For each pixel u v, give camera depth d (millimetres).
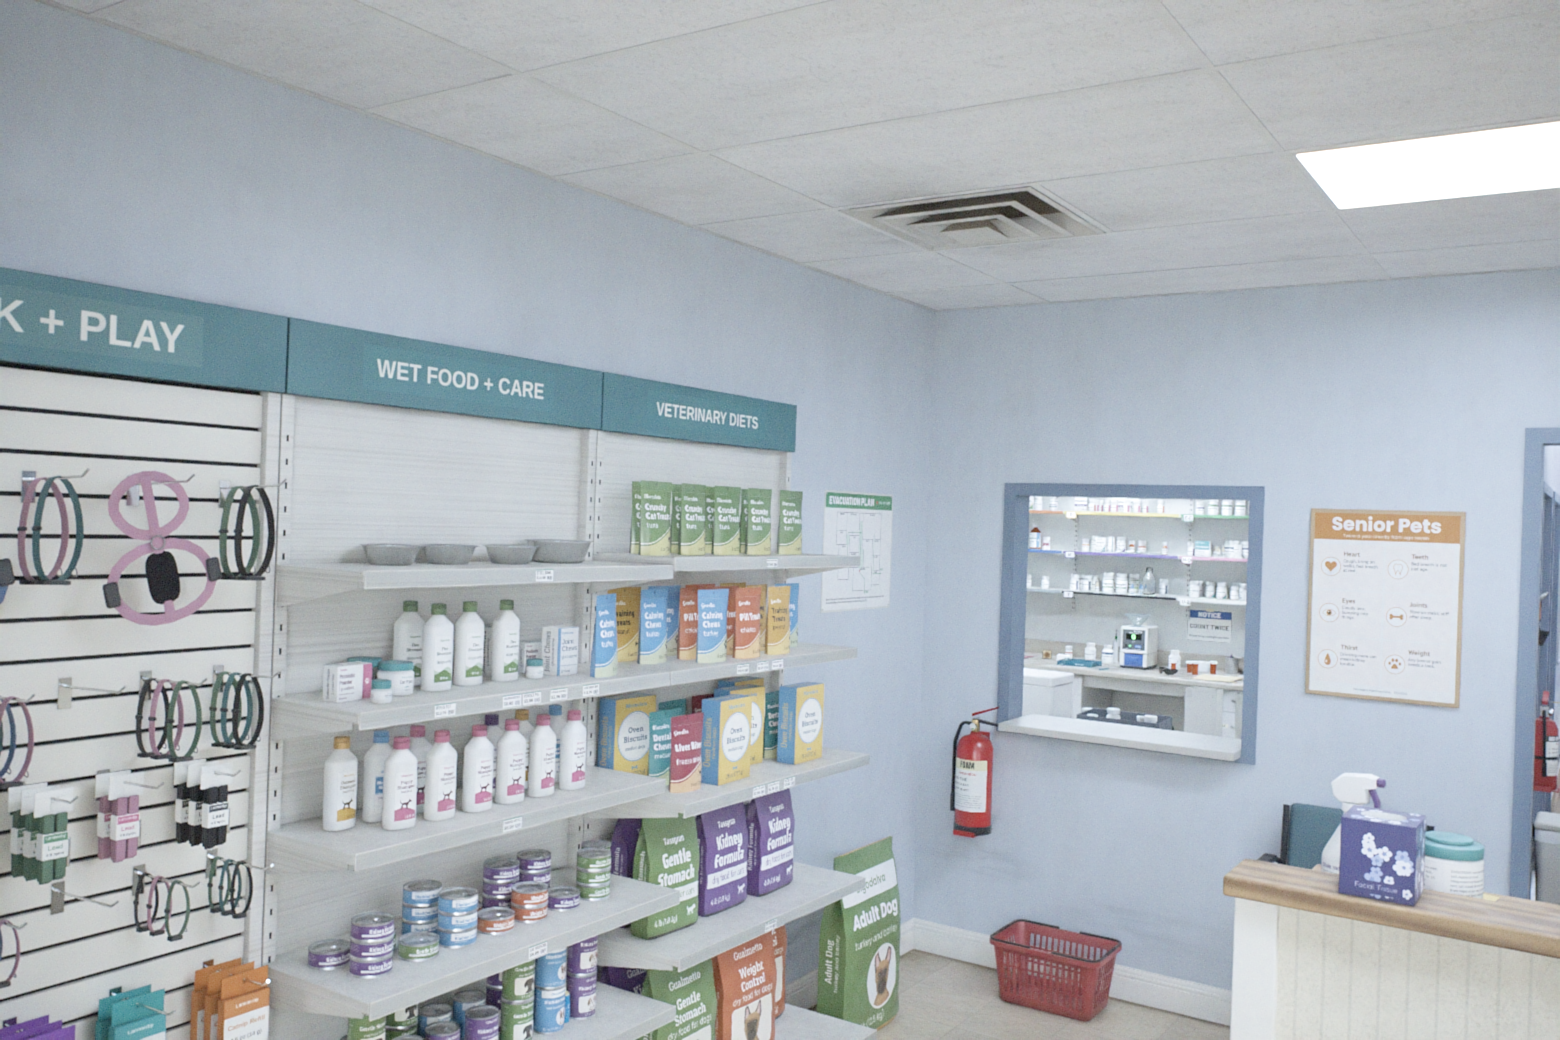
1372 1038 2036
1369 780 2244
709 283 3962
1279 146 2867
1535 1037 1911
